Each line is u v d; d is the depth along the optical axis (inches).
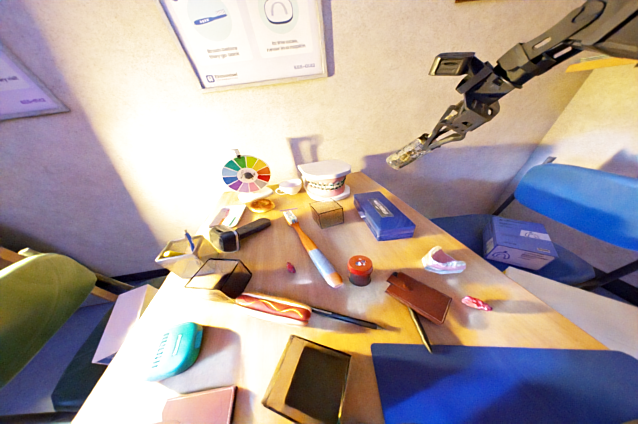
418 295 12.37
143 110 25.24
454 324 11.13
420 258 15.84
